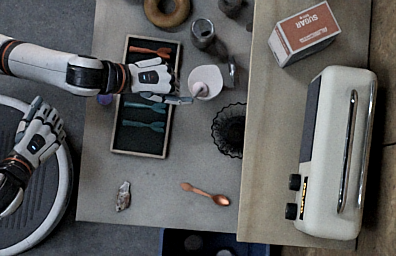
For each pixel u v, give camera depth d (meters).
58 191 2.231
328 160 1.053
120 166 1.622
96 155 1.623
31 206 2.226
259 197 1.202
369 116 1.052
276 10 1.227
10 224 2.222
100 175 1.620
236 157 1.627
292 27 1.086
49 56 1.398
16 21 2.535
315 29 1.086
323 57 1.221
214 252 2.477
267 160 1.207
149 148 1.622
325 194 1.049
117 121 1.625
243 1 1.655
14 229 2.221
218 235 2.482
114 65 1.399
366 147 1.048
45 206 2.228
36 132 1.414
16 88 2.516
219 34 1.648
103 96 1.597
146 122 1.626
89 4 2.543
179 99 1.470
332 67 1.070
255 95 1.215
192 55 1.644
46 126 1.427
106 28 1.646
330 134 1.056
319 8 1.089
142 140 1.623
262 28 1.224
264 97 1.215
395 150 1.021
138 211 1.614
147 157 1.624
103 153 1.624
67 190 2.243
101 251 2.476
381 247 1.052
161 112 1.606
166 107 1.629
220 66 1.642
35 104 1.446
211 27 1.548
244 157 1.207
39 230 2.221
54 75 1.389
